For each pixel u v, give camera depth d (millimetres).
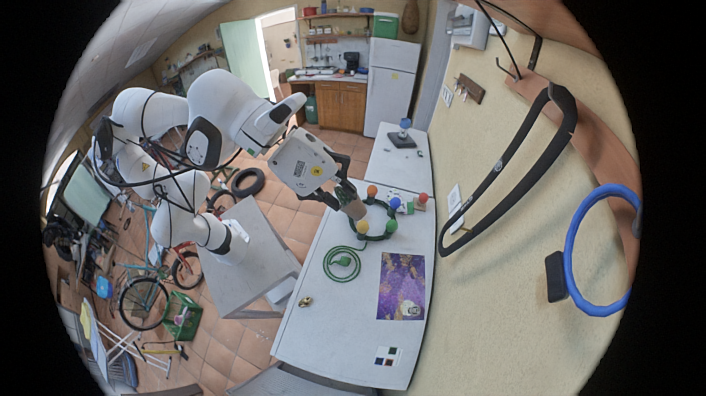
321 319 463
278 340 417
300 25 1550
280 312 1045
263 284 556
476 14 179
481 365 155
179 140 2962
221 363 823
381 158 893
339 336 432
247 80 2059
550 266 86
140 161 233
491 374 118
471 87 413
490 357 148
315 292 513
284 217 1670
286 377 301
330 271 551
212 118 187
